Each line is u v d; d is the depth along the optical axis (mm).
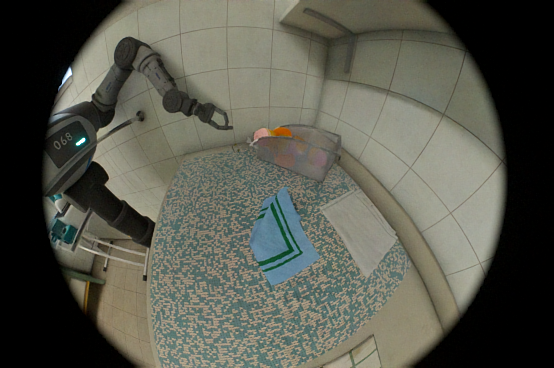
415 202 149
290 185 303
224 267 152
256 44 212
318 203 264
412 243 134
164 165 385
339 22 107
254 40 200
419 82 73
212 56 201
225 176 314
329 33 174
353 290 118
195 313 81
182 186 274
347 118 320
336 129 385
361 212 238
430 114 81
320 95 402
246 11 116
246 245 187
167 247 151
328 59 278
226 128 280
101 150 155
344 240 187
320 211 248
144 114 212
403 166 177
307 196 278
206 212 227
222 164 353
